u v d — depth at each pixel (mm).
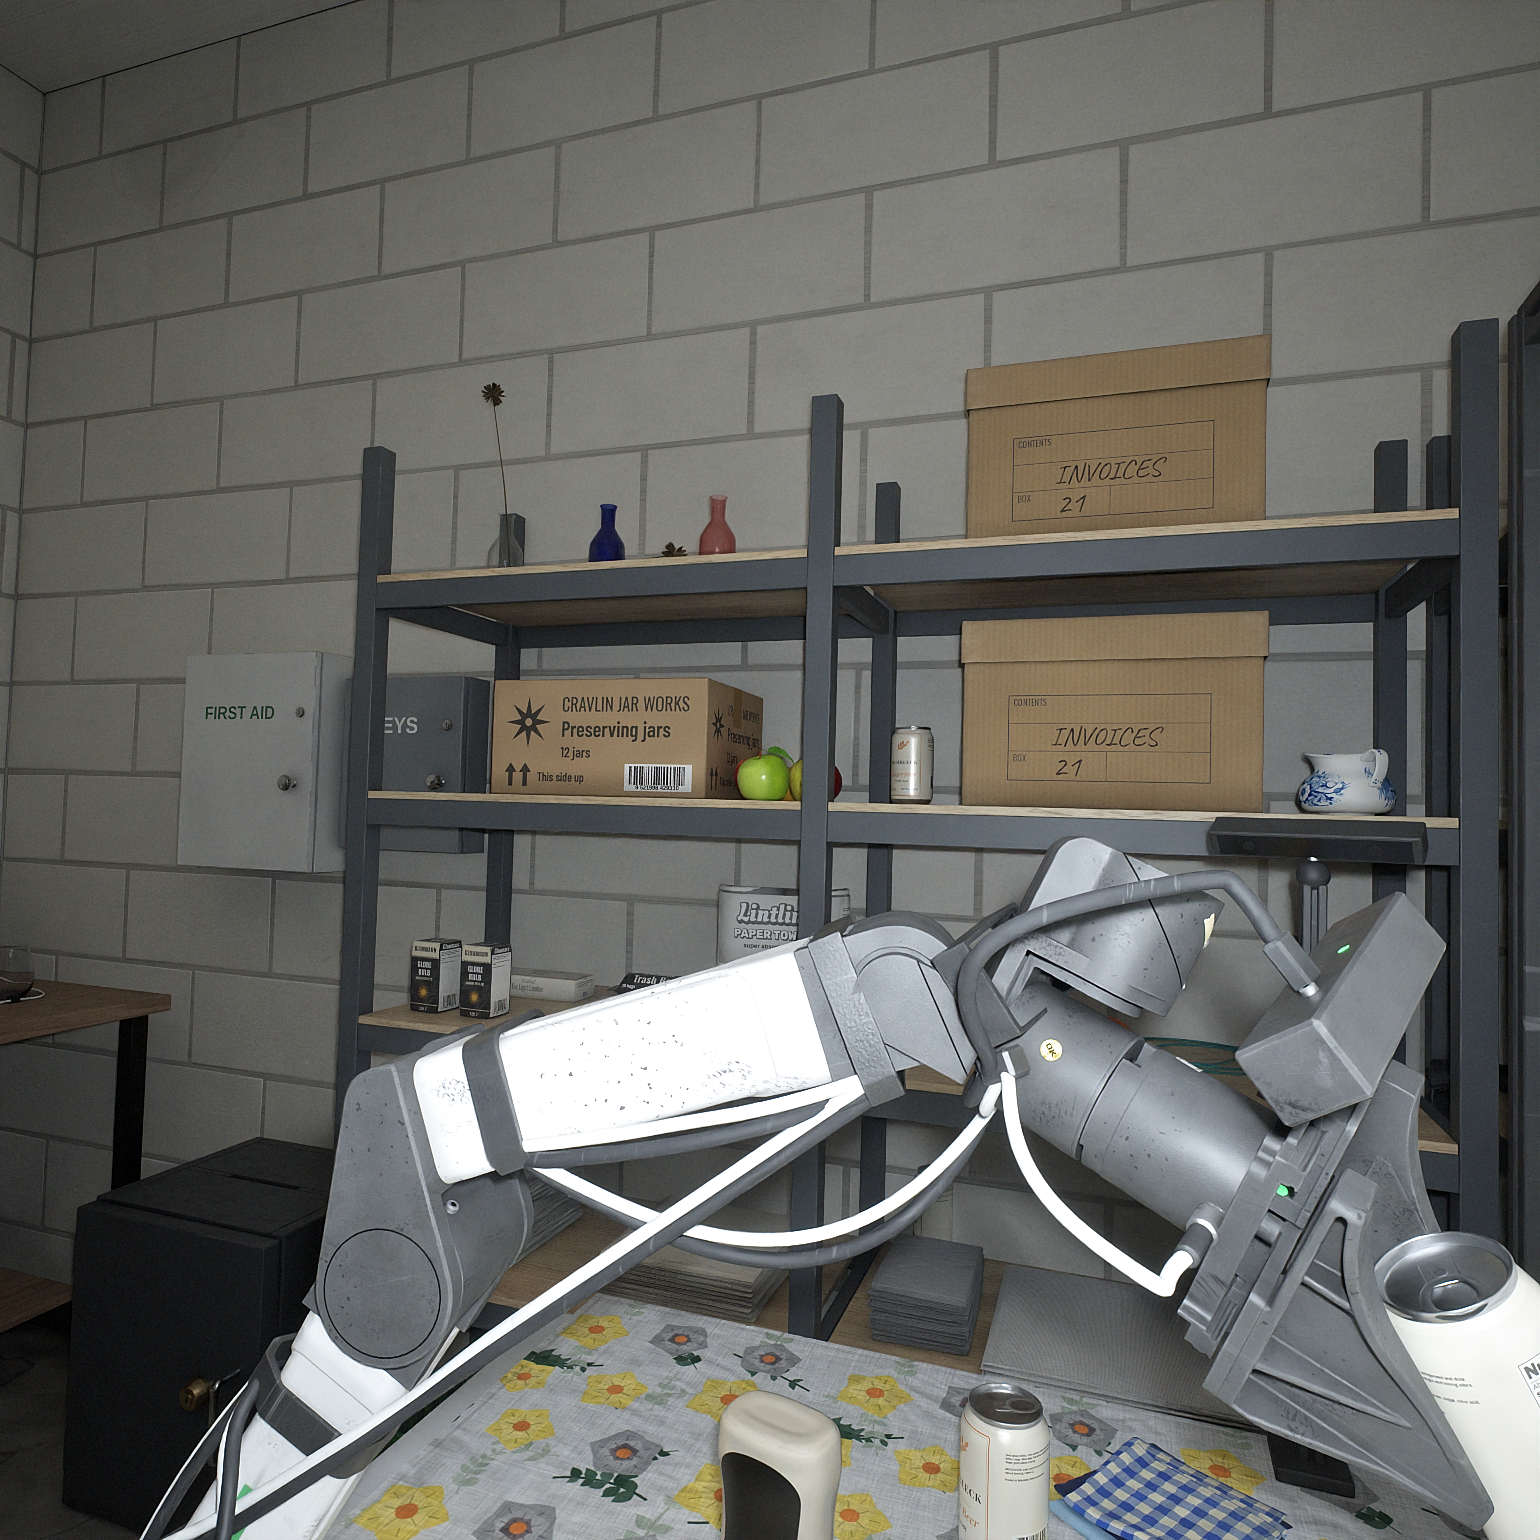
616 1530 795
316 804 2115
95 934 2491
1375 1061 302
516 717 1680
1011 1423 750
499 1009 1698
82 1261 1860
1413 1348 335
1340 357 1630
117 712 2499
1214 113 1712
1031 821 1331
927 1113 1359
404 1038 1645
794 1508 610
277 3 2362
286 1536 458
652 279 2057
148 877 2440
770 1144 410
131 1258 1820
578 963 2042
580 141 2126
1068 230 1782
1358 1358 340
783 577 1462
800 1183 1411
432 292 2238
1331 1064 297
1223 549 1268
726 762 1668
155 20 2424
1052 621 1390
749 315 1980
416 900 2180
